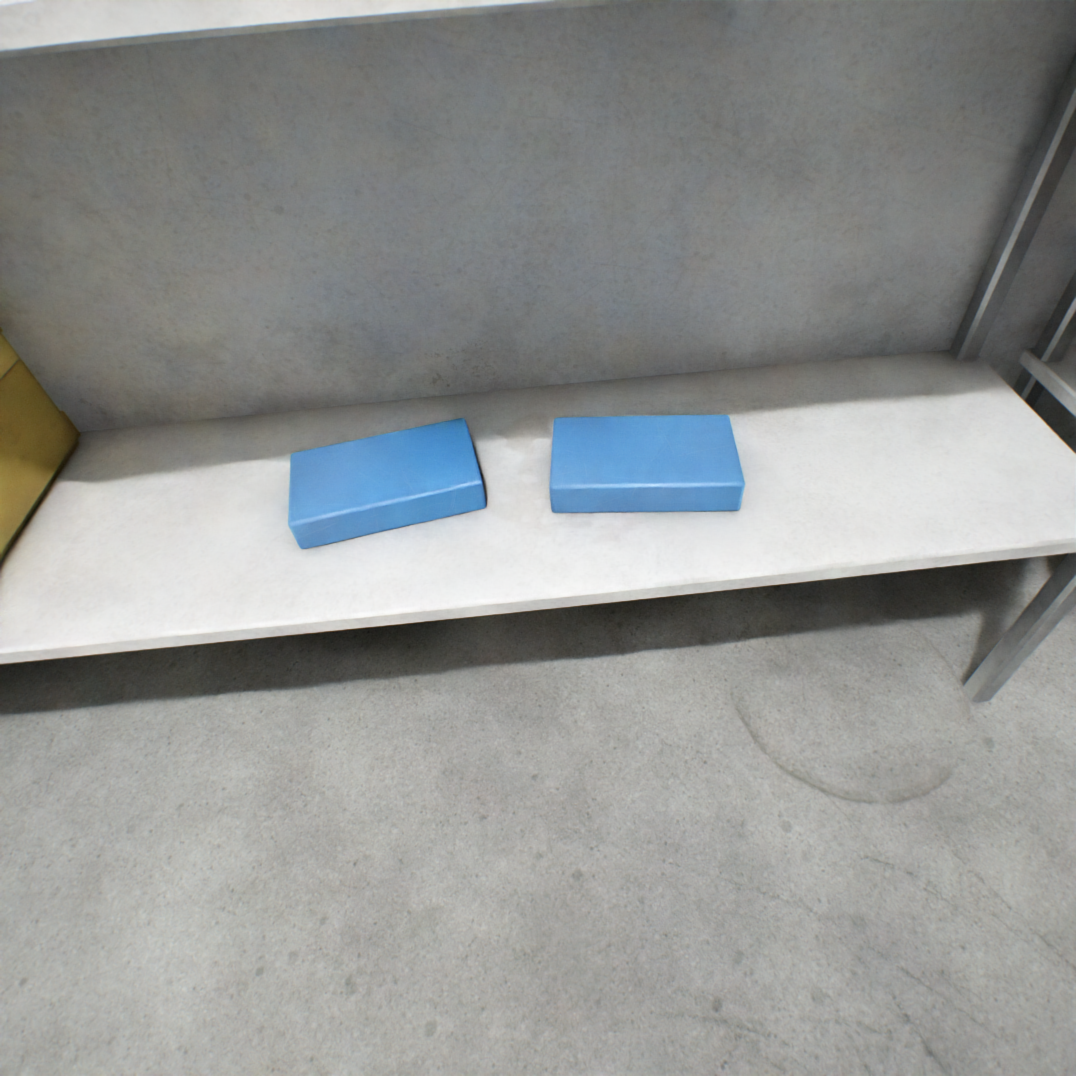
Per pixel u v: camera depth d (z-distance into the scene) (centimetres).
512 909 63.4
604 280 65.6
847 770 71.1
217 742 77.1
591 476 57.0
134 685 83.0
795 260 65.8
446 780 72.7
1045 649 80.1
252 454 67.0
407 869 66.4
